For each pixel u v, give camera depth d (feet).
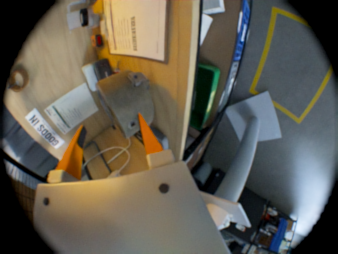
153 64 0.616
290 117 1.799
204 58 1.473
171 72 0.564
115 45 0.738
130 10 0.378
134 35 0.520
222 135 4.318
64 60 0.863
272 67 1.608
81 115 1.610
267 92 2.059
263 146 2.995
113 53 0.857
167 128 0.999
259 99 2.356
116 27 0.562
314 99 0.978
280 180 2.800
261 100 2.321
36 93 0.675
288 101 1.679
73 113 1.443
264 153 3.073
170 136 1.053
